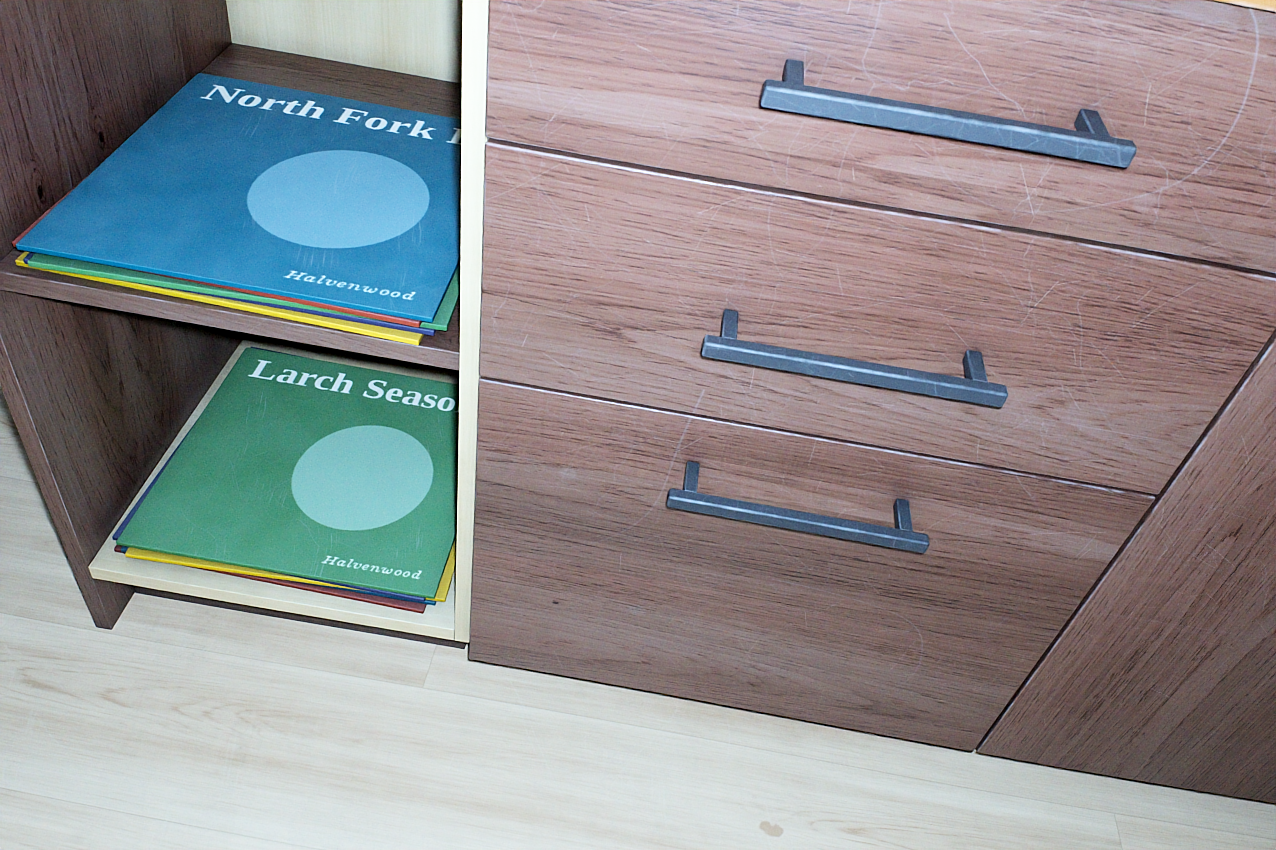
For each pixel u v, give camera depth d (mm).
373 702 1033
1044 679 880
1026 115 547
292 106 950
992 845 1002
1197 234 581
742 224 613
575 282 658
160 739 977
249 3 1057
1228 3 495
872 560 805
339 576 981
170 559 985
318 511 1038
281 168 867
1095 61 523
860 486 751
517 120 586
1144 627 817
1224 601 785
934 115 510
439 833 943
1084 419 682
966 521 762
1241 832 1043
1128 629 821
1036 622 830
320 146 902
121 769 950
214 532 1003
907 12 519
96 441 959
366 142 918
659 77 558
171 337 1073
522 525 831
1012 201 582
